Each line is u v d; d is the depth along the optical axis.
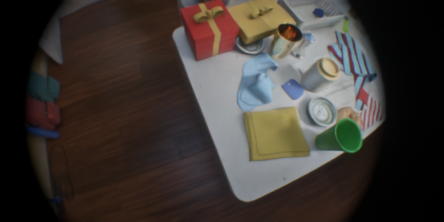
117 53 1.429
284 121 0.438
